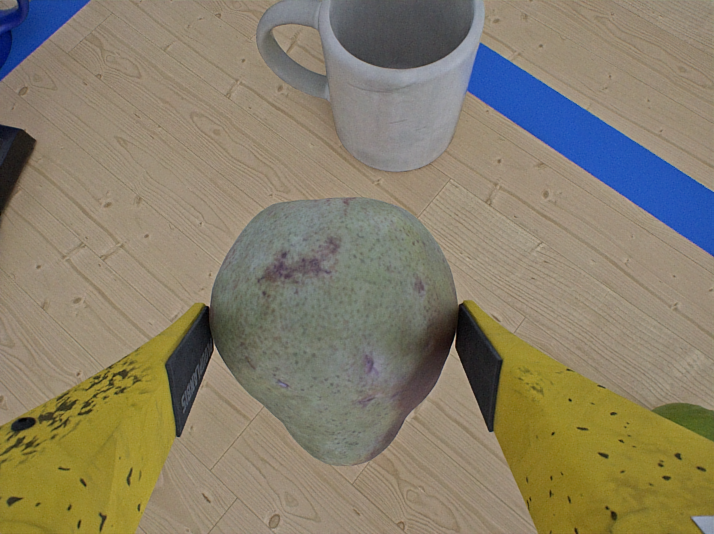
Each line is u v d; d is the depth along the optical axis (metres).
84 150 0.330
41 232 0.315
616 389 0.272
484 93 0.328
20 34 0.359
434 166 0.315
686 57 0.329
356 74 0.232
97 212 0.317
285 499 0.265
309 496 0.264
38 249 0.311
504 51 0.336
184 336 0.127
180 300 0.298
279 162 0.321
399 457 0.268
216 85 0.339
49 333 0.296
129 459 0.092
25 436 0.084
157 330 0.293
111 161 0.327
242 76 0.340
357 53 0.303
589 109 0.321
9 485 0.073
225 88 0.338
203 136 0.329
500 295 0.290
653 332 0.280
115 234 0.312
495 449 0.267
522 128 0.320
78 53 0.352
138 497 0.096
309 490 0.265
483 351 0.125
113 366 0.109
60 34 0.357
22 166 0.322
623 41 0.334
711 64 0.326
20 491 0.072
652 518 0.067
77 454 0.080
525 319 0.285
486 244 0.299
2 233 0.316
